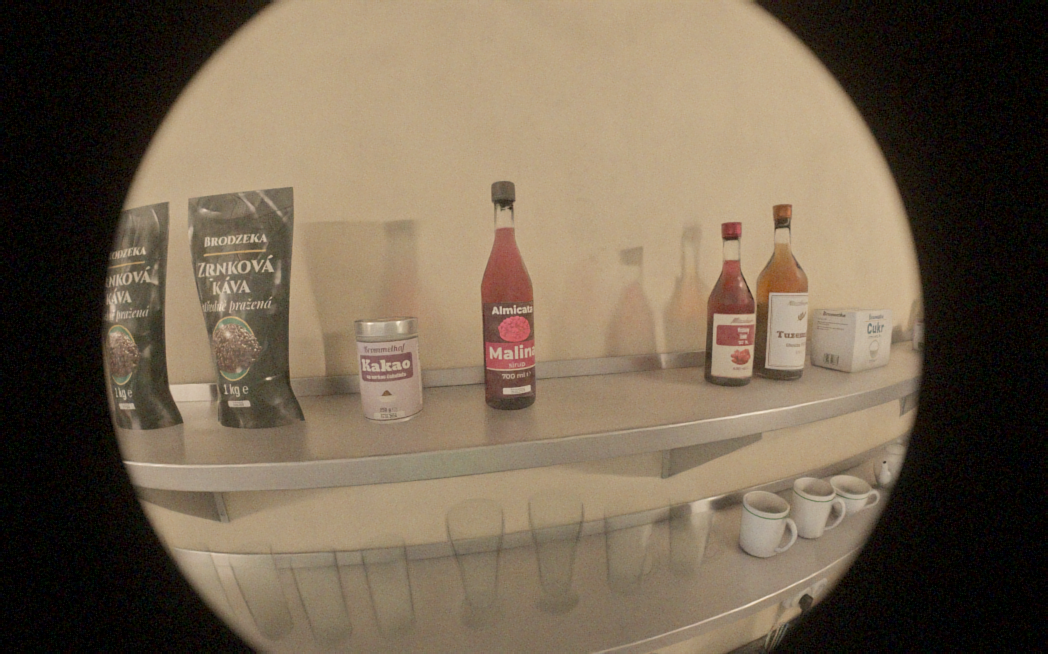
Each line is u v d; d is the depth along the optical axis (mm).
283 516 580
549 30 560
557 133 585
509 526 656
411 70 532
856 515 620
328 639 446
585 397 515
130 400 374
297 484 337
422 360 591
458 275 585
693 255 656
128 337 372
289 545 587
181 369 522
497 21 544
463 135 559
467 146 563
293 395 443
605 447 391
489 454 368
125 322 371
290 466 334
